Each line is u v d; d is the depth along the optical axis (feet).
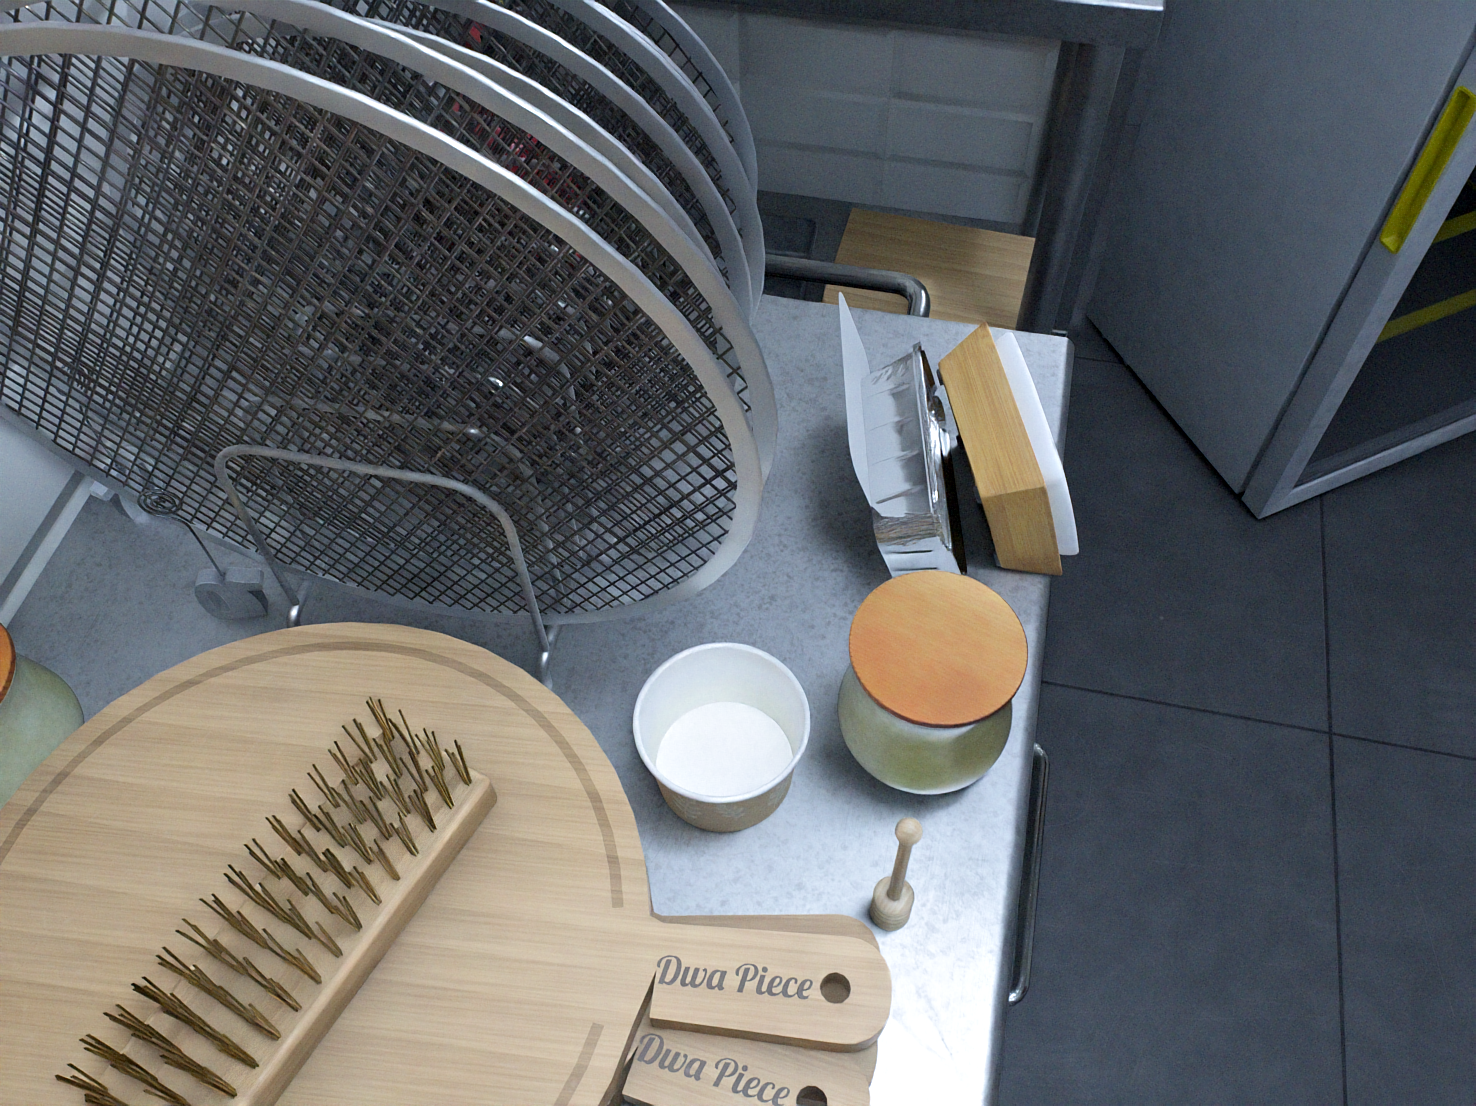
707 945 1.885
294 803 1.809
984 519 2.563
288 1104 1.774
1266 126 5.036
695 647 2.187
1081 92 3.742
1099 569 5.925
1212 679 5.591
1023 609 2.443
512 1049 1.808
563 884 1.942
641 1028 1.871
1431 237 4.619
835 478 2.629
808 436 2.693
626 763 2.281
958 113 5.447
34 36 1.317
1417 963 4.888
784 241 5.582
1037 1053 4.734
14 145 1.489
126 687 2.390
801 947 1.880
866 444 2.459
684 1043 1.858
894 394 2.486
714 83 2.297
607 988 1.853
